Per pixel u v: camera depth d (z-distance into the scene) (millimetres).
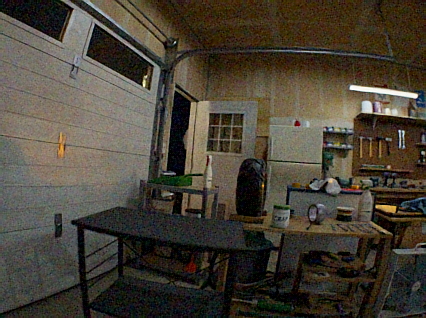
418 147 2820
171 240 718
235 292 1416
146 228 822
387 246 897
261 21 2911
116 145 1968
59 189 1404
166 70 2563
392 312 1070
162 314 796
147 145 2432
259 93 3831
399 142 2962
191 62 3449
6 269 946
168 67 2547
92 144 1694
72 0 1268
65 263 1409
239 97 3918
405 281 1069
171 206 2151
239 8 2679
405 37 2259
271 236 2890
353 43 2908
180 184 2055
